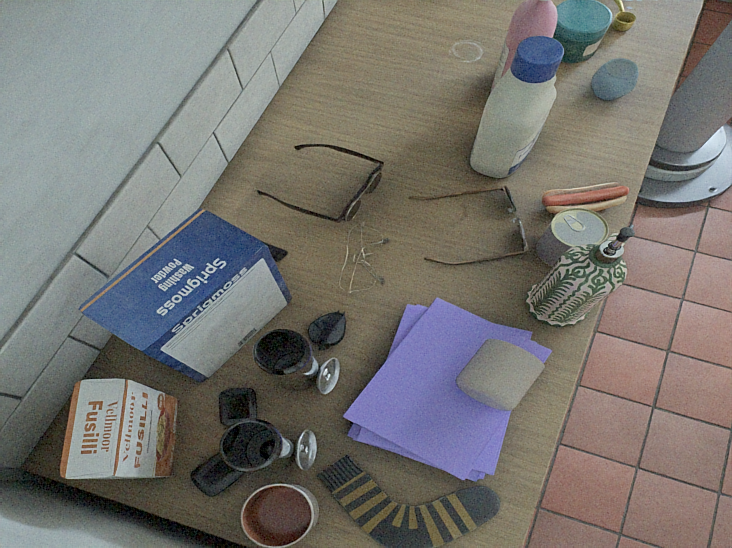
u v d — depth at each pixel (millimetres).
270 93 1057
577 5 1053
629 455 1656
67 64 612
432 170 1009
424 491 796
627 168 1005
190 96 833
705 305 1840
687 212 1976
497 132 876
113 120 711
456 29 1142
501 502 789
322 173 1009
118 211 777
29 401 768
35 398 778
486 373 739
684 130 1807
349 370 866
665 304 1841
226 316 751
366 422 790
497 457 778
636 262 1902
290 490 797
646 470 1641
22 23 545
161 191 854
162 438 775
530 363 746
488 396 733
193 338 719
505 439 822
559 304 812
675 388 1732
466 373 754
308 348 719
